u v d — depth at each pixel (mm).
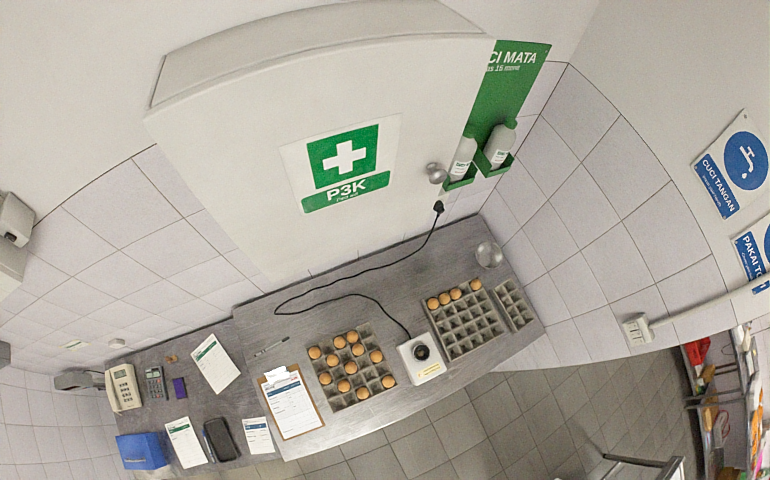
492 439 1523
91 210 335
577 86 566
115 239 425
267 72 212
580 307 826
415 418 1577
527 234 1001
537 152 810
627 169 524
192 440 798
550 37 463
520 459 1452
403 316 1019
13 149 140
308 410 846
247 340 931
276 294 1015
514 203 1015
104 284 503
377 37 243
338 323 991
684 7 191
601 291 720
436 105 346
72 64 150
